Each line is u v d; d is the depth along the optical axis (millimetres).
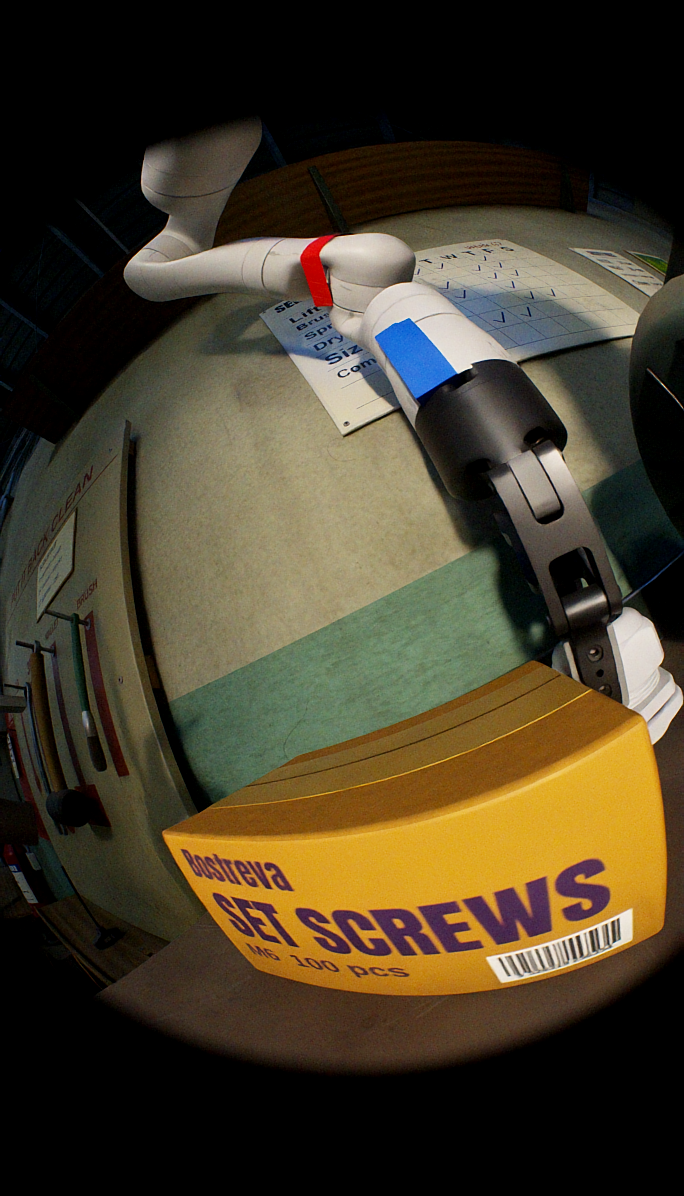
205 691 283
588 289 235
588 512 70
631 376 72
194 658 294
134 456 414
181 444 373
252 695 268
